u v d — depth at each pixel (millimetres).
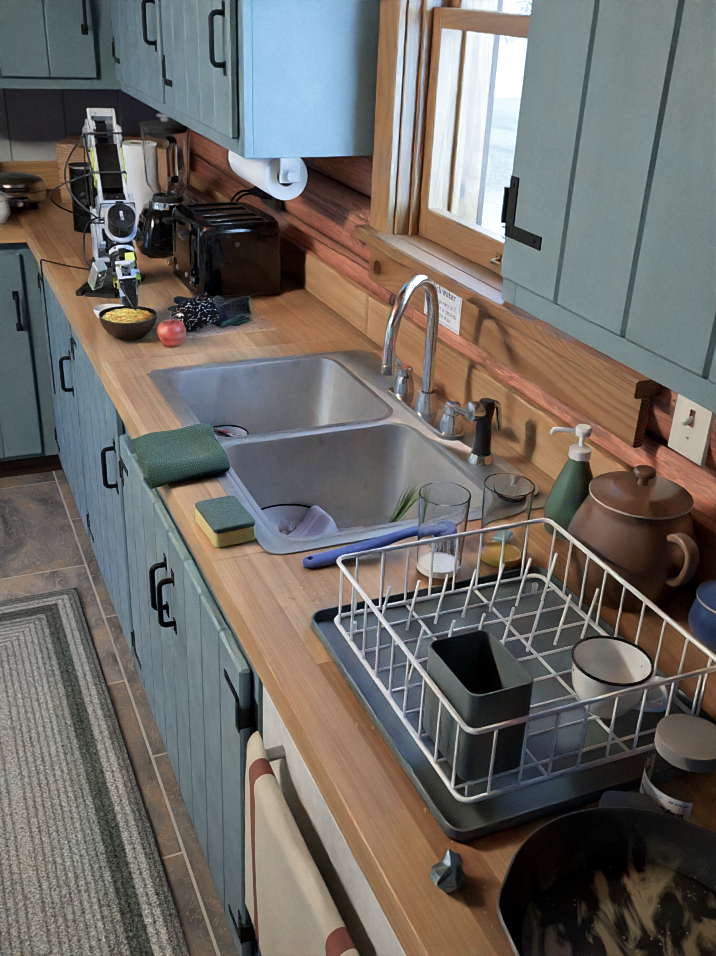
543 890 918
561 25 1009
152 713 2489
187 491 1605
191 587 1688
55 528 3289
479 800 992
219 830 1762
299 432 1824
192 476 1622
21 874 2031
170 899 1986
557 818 938
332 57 2065
